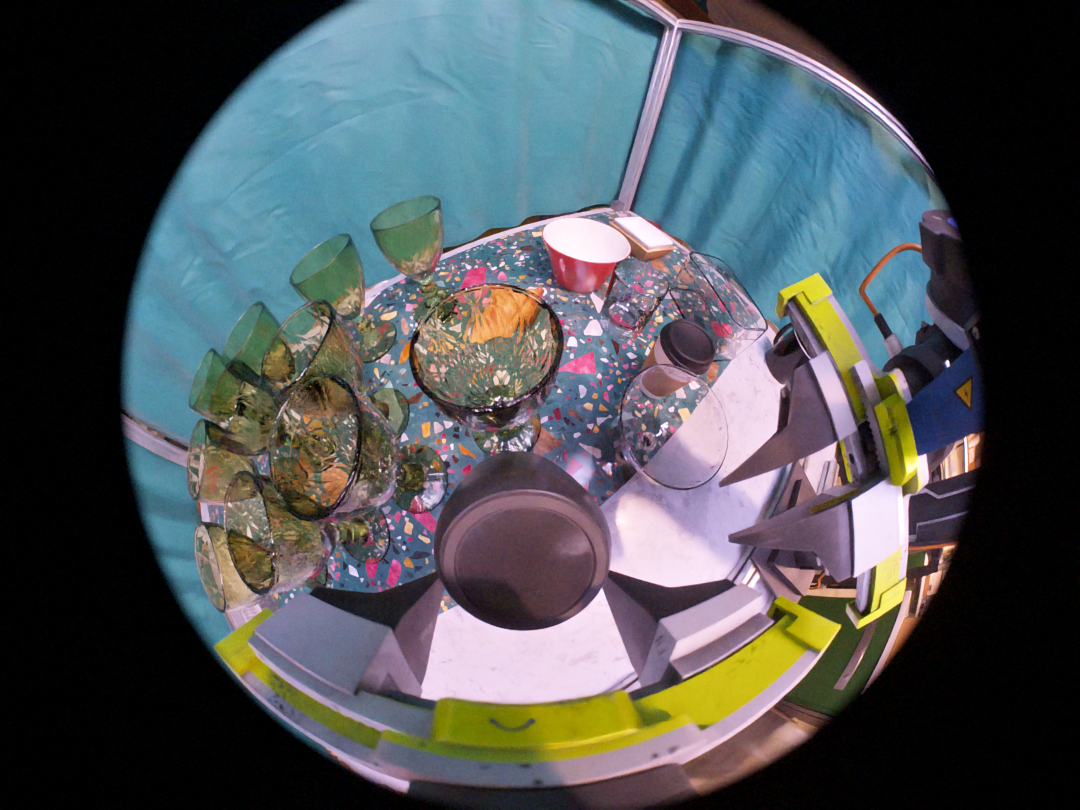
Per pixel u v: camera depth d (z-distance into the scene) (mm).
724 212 385
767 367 368
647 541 229
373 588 164
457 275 376
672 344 216
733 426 304
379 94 104
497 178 355
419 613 54
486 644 159
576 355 324
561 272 344
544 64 170
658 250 418
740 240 408
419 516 215
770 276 374
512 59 140
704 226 458
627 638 59
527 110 253
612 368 321
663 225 548
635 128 365
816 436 60
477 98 194
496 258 404
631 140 398
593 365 320
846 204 131
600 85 236
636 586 75
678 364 216
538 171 395
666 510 246
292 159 92
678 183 434
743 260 429
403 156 218
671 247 436
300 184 131
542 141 331
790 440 70
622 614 68
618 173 490
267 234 137
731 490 260
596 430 281
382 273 349
